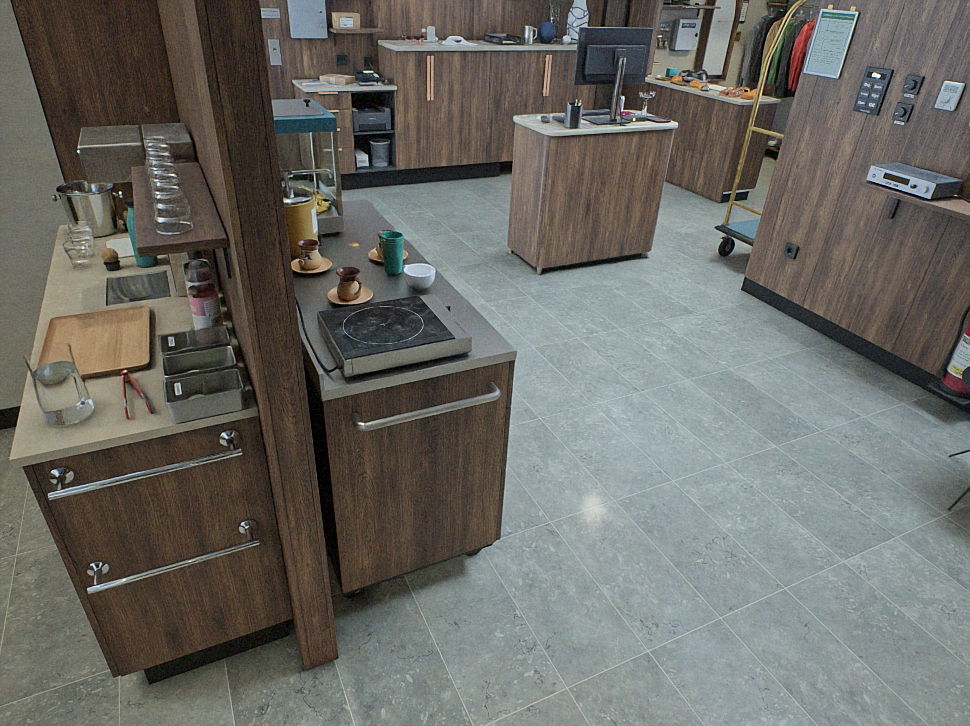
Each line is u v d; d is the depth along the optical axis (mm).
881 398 3350
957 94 3011
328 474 1880
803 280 3986
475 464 1987
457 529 2101
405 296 2086
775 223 4091
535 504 2572
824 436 3045
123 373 1584
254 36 1068
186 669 1903
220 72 1072
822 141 3694
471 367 1781
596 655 2013
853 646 2081
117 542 1566
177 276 1975
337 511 1835
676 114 6436
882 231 3480
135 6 2310
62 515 1469
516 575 2266
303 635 1845
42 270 2591
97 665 1913
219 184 1278
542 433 2970
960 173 3084
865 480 2786
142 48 2379
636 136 4269
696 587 2256
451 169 6374
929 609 2219
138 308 1907
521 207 4487
